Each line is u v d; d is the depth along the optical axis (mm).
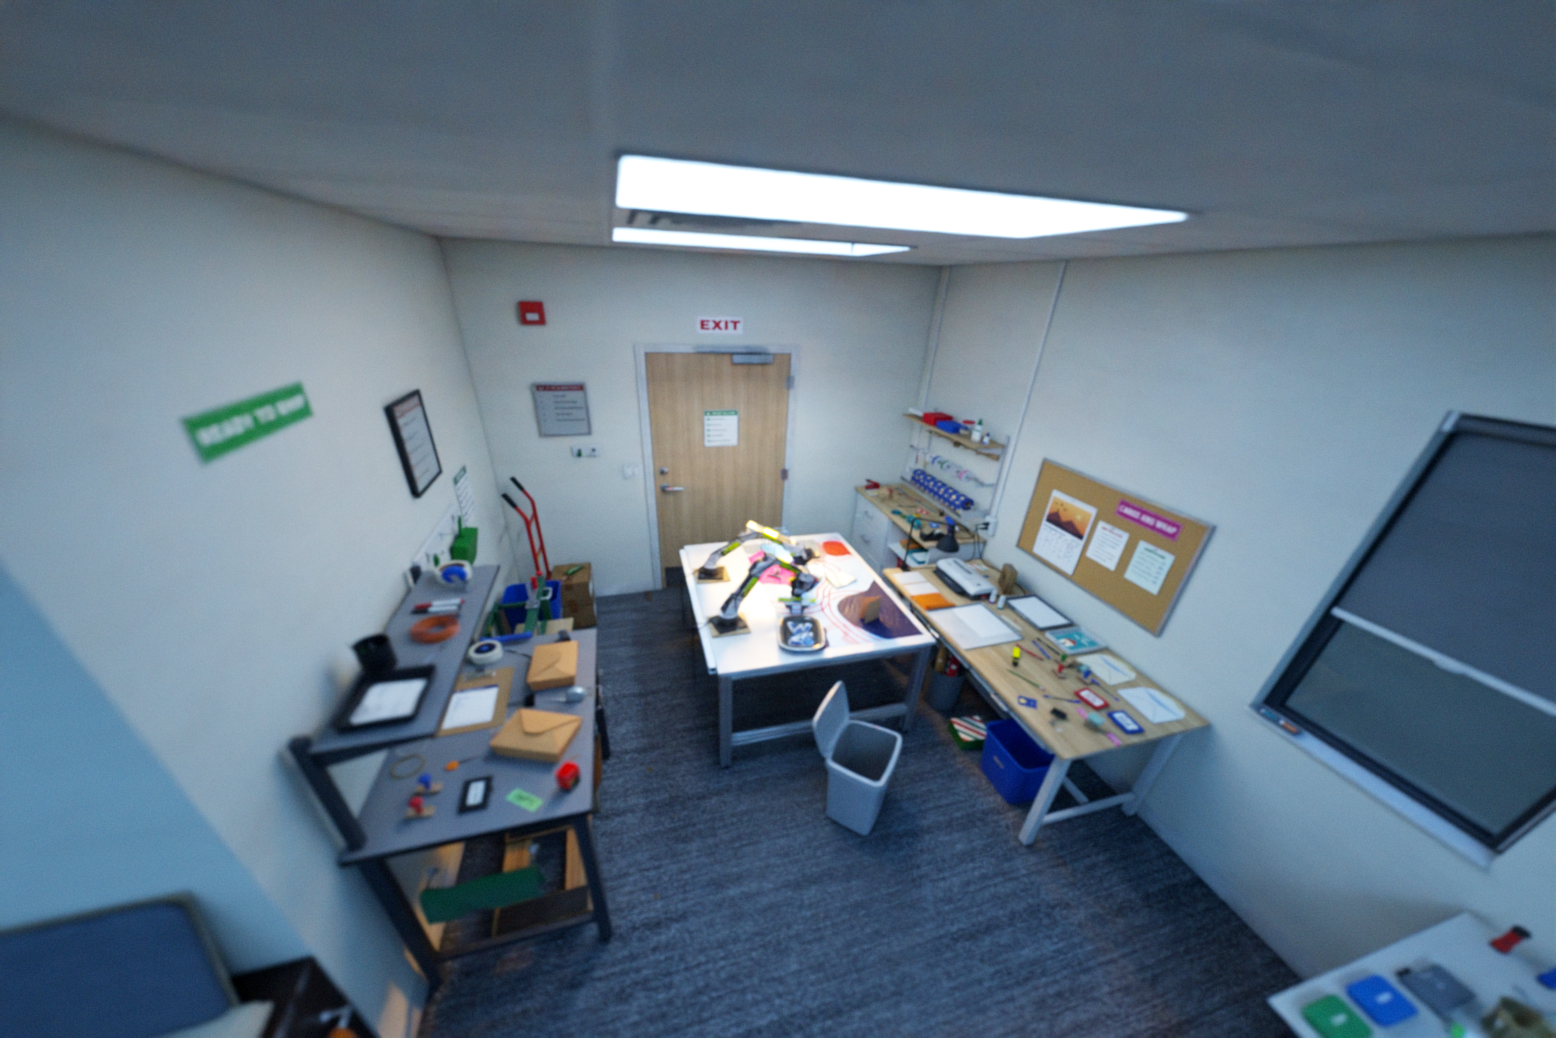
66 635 773
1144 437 2247
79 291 843
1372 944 1680
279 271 1365
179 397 1015
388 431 1906
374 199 1471
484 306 2909
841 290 3391
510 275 2873
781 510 4057
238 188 1242
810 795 2476
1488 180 786
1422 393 1458
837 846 2253
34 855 920
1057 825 2381
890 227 1627
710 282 3159
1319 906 1807
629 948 1878
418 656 1507
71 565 790
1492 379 1339
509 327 2989
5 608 729
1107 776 2599
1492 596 1404
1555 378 1249
